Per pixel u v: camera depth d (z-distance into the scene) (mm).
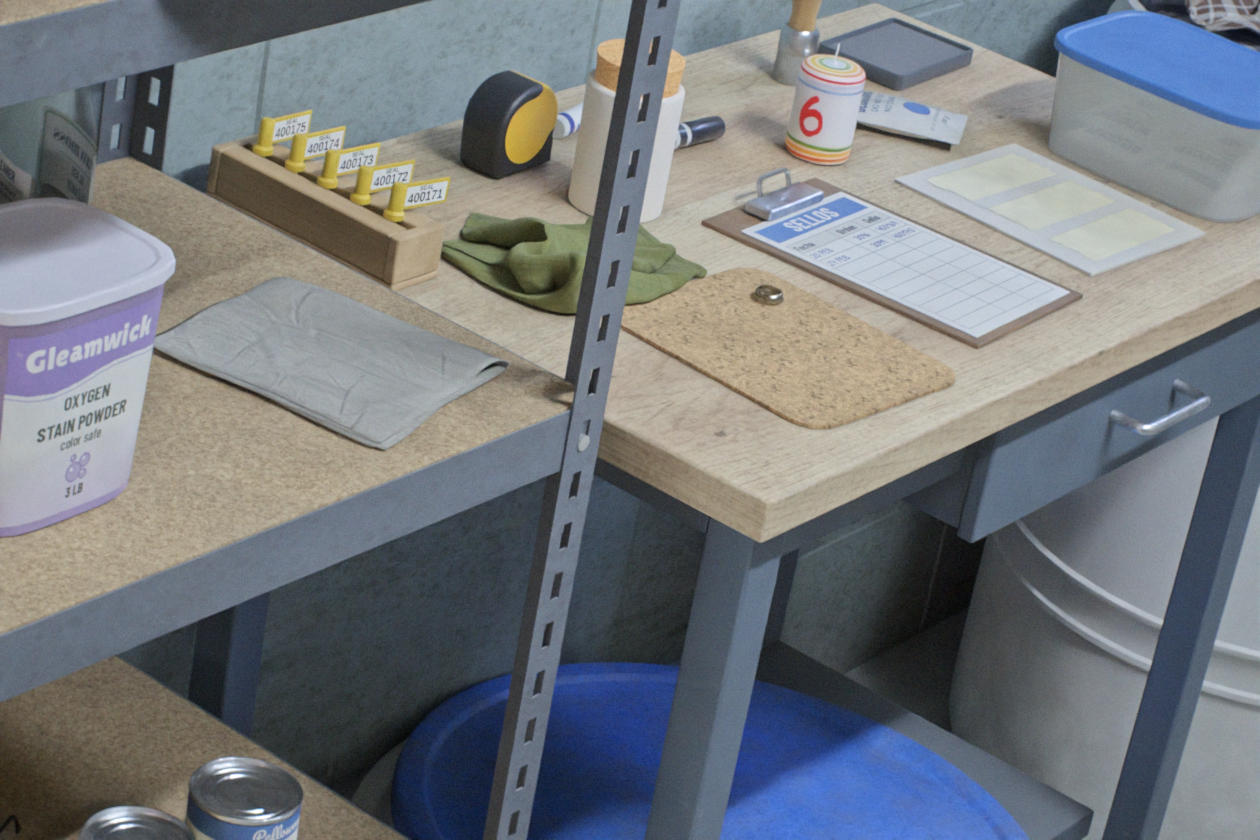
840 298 2515
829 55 2753
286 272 2273
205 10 1725
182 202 2347
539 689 2272
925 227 2657
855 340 2444
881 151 2801
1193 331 2635
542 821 2906
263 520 1963
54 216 1934
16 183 2124
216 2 1730
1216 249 2734
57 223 1926
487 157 2597
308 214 2422
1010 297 2558
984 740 3532
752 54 2959
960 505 2537
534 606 2271
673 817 2383
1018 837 3051
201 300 2212
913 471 2457
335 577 2872
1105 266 2652
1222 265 2705
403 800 2887
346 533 2019
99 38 1671
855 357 2417
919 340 2471
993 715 3514
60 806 2367
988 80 3004
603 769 3011
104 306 1862
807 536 2367
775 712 3187
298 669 2885
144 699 2512
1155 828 3119
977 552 3870
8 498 1879
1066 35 2841
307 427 2076
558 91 2837
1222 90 2788
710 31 2984
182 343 2138
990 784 3186
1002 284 2578
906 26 3059
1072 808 3171
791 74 2898
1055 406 2551
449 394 2137
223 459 2021
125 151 2404
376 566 2914
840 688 3300
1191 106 2749
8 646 1809
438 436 2095
